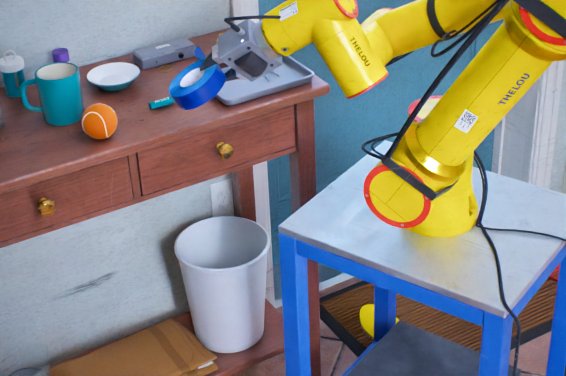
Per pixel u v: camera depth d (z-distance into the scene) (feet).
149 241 7.969
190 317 8.048
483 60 4.709
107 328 8.141
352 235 5.822
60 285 7.717
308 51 8.655
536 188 6.171
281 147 6.646
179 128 6.063
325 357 8.438
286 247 5.986
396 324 7.140
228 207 8.203
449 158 5.040
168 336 7.738
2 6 6.514
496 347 5.327
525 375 8.148
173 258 8.171
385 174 5.196
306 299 6.242
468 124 4.870
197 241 7.736
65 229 7.516
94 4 6.836
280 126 6.563
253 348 7.693
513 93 4.712
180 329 7.801
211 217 8.186
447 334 8.570
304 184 6.869
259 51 5.413
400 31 5.359
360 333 8.648
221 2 7.341
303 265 6.086
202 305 7.417
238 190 7.857
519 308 5.382
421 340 6.981
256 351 7.662
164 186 6.299
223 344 7.598
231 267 7.933
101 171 6.013
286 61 6.778
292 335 6.330
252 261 7.218
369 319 8.747
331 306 8.962
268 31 5.308
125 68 6.705
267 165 8.936
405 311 8.857
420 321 8.743
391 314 7.404
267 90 6.347
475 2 5.070
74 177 5.935
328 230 5.877
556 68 9.472
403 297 9.040
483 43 9.643
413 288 5.510
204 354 7.547
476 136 4.929
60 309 7.817
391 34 5.396
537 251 5.609
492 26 9.605
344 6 5.160
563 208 5.969
